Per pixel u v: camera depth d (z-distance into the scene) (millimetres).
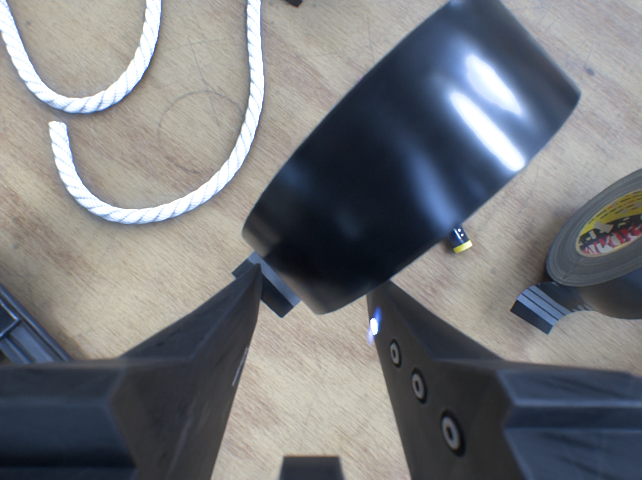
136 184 274
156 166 277
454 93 68
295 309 266
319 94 296
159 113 285
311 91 296
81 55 289
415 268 276
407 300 98
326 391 257
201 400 78
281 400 254
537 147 69
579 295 234
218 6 304
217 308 91
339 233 78
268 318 263
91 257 263
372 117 69
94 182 272
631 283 197
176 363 65
